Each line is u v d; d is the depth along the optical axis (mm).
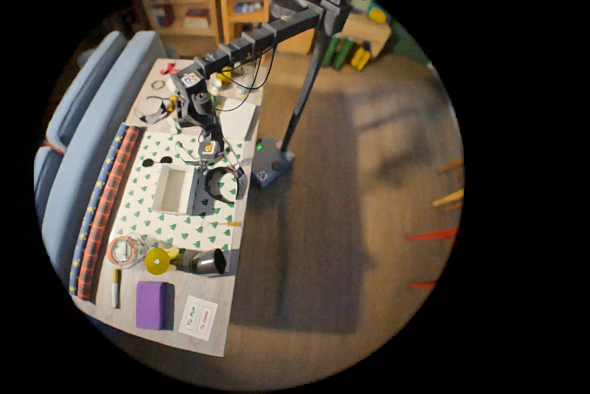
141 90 867
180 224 654
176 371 1009
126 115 840
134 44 897
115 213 661
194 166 658
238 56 469
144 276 591
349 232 1358
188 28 2055
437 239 1331
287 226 1369
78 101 754
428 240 1331
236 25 1938
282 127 1665
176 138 774
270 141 1430
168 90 866
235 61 476
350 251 1311
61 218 581
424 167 1559
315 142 1618
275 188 1468
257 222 1375
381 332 1103
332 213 1406
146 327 508
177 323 544
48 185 651
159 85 878
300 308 1180
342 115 1728
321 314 1165
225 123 774
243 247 1314
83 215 661
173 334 532
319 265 1278
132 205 673
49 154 655
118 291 569
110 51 874
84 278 540
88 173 675
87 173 671
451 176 1535
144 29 1956
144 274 593
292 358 1065
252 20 1531
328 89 1838
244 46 455
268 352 1080
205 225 655
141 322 511
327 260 1289
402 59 2102
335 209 1417
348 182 1495
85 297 524
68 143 751
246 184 710
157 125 796
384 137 1656
